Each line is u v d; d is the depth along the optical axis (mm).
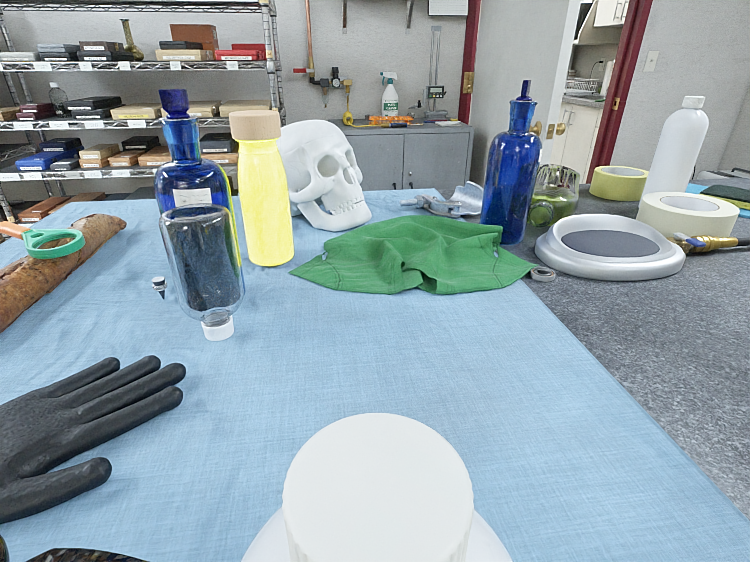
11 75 2203
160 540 252
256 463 299
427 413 341
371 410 344
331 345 422
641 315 472
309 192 658
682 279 548
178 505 271
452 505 59
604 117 2783
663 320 462
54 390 344
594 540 251
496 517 264
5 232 558
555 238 590
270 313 475
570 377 379
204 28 1861
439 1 2248
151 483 285
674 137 704
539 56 1695
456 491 61
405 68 2426
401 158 2218
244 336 436
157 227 718
